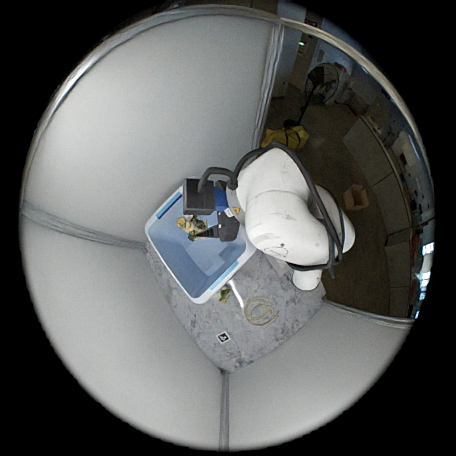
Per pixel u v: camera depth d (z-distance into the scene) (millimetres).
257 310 654
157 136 286
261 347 592
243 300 670
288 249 119
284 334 607
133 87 134
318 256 126
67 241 191
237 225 235
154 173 389
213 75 213
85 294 193
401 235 899
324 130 2025
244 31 103
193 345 568
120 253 491
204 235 285
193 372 381
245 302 667
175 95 216
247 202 147
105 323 209
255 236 123
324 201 156
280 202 111
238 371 532
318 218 139
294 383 256
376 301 1155
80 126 97
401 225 935
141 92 157
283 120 2013
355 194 1616
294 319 628
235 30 98
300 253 123
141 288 513
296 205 109
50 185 85
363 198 1422
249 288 685
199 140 398
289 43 774
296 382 255
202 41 113
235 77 242
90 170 195
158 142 305
